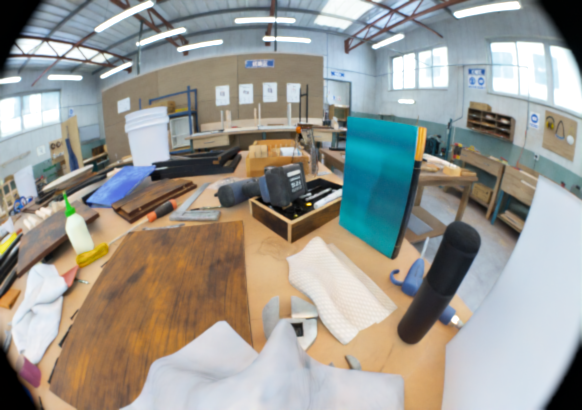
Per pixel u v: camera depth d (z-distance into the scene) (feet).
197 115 8.561
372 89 17.106
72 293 0.597
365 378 0.473
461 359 0.363
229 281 0.896
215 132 7.044
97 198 1.740
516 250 0.283
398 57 12.767
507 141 5.118
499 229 5.193
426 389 0.388
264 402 0.263
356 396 0.421
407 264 1.036
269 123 9.409
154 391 0.318
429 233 4.180
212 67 7.686
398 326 0.647
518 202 4.868
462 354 0.374
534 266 0.185
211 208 1.722
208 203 1.819
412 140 0.809
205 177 2.595
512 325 0.199
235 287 0.864
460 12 3.399
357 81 16.587
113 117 7.250
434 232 4.204
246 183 1.688
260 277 0.997
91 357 0.336
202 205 1.779
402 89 13.497
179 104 8.125
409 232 4.277
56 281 0.513
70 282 0.609
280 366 0.353
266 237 1.331
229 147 9.656
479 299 2.752
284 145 4.143
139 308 0.655
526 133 3.677
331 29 12.980
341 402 0.414
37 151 4.903
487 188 6.667
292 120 9.531
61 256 0.826
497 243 4.399
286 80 8.667
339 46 14.769
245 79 8.307
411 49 10.516
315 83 8.936
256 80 8.428
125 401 0.267
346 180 1.298
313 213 1.332
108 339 0.453
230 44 13.302
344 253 1.171
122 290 0.718
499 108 5.091
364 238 1.259
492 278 3.139
